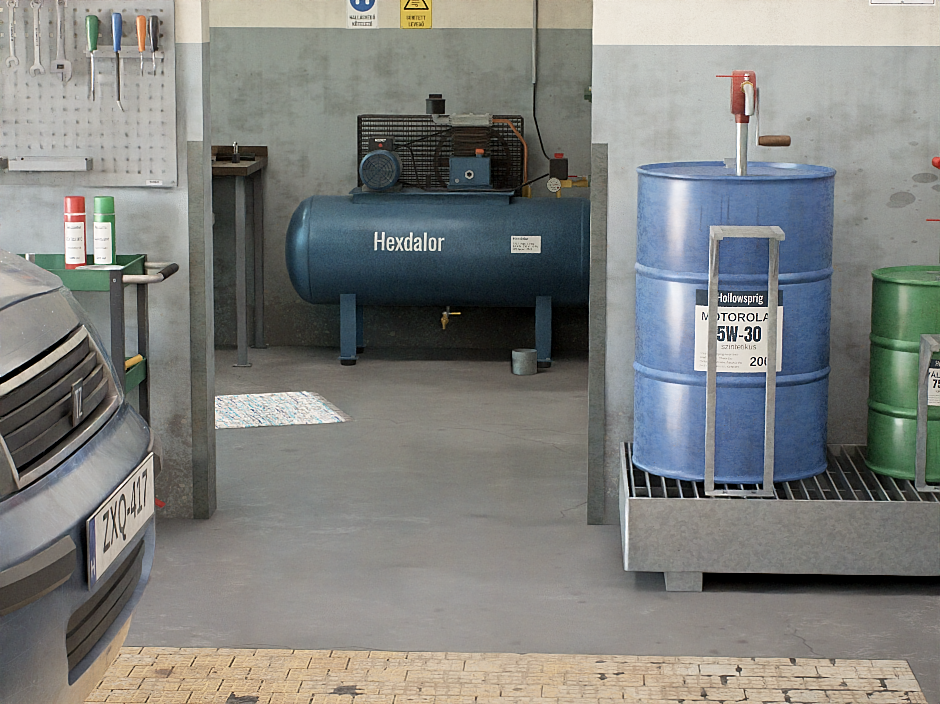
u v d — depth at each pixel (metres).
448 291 9.944
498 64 10.311
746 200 6.220
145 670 5.478
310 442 8.281
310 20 10.322
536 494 7.427
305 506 7.241
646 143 6.803
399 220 9.903
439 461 7.950
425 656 5.601
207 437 7.014
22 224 6.939
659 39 6.751
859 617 5.963
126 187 6.904
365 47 10.329
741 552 6.171
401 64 10.333
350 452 8.102
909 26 6.708
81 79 6.836
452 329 10.519
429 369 9.915
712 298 6.146
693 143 6.796
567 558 6.581
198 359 6.975
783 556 6.167
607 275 6.873
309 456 8.029
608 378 6.924
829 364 6.883
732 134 6.785
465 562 6.530
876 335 6.466
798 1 6.712
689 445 6.371
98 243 6.795
